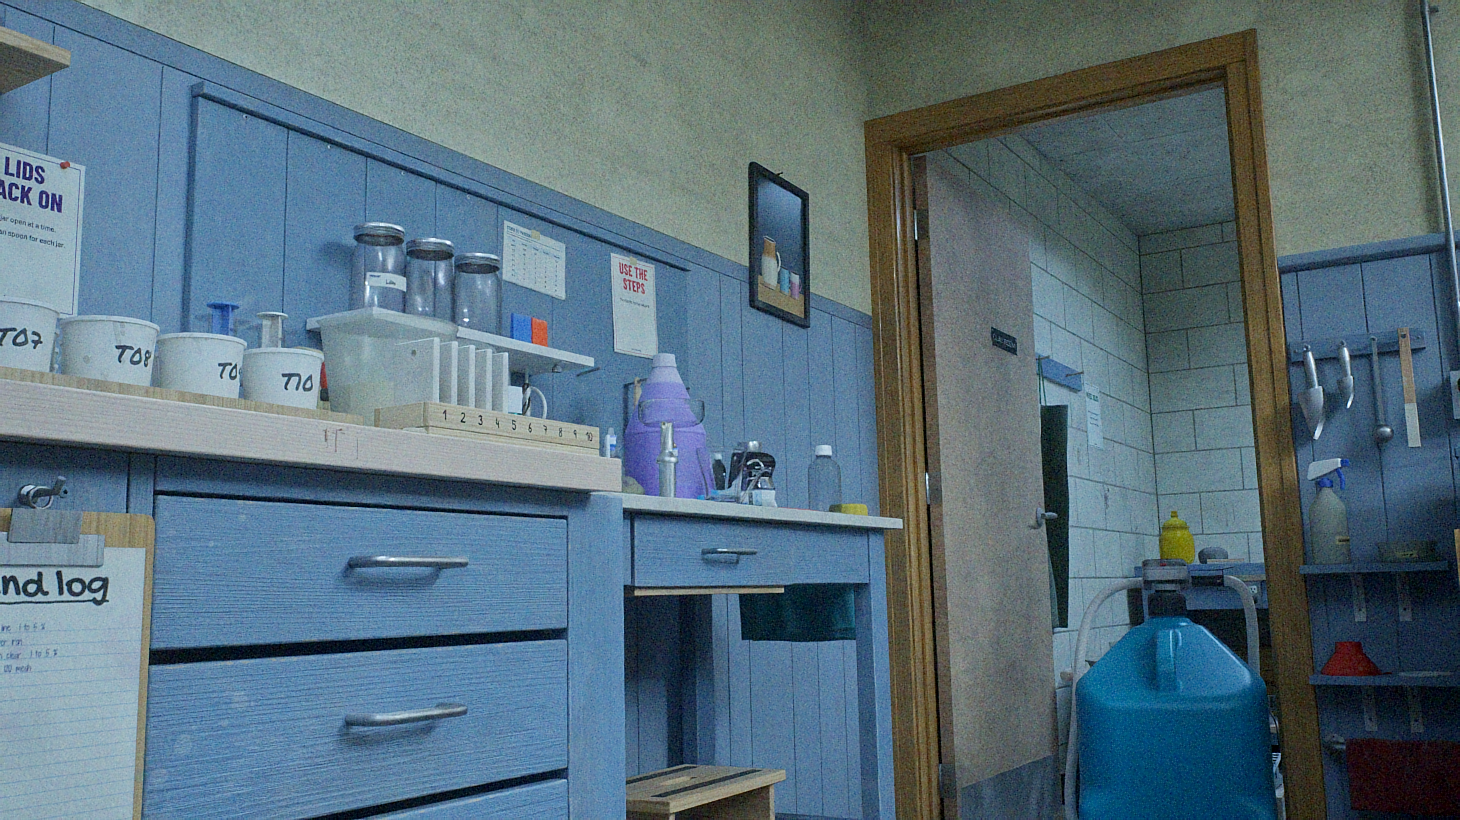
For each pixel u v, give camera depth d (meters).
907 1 3.662
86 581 0.800
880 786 2.290
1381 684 2.700
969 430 3.783
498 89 2.303
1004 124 3.492
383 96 2.059
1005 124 3.492
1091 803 2.905
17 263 1.520
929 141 3.610
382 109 2.054
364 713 0.978
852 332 3.458
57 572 0.785
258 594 0.926
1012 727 3.844
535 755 1.162
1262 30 3.124
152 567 0.841
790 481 3.082
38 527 0.772
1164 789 2.850
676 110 2.809
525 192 2.340
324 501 0.992
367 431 0.983
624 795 1.267
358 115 2.009
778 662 2.949
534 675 1.171
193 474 0.891
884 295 3.567
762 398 3.006
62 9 1.603
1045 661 4.159
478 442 1.087
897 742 3.389
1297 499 2.935
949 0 3.590
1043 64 3.418
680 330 2.702
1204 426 6.082
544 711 1.178
